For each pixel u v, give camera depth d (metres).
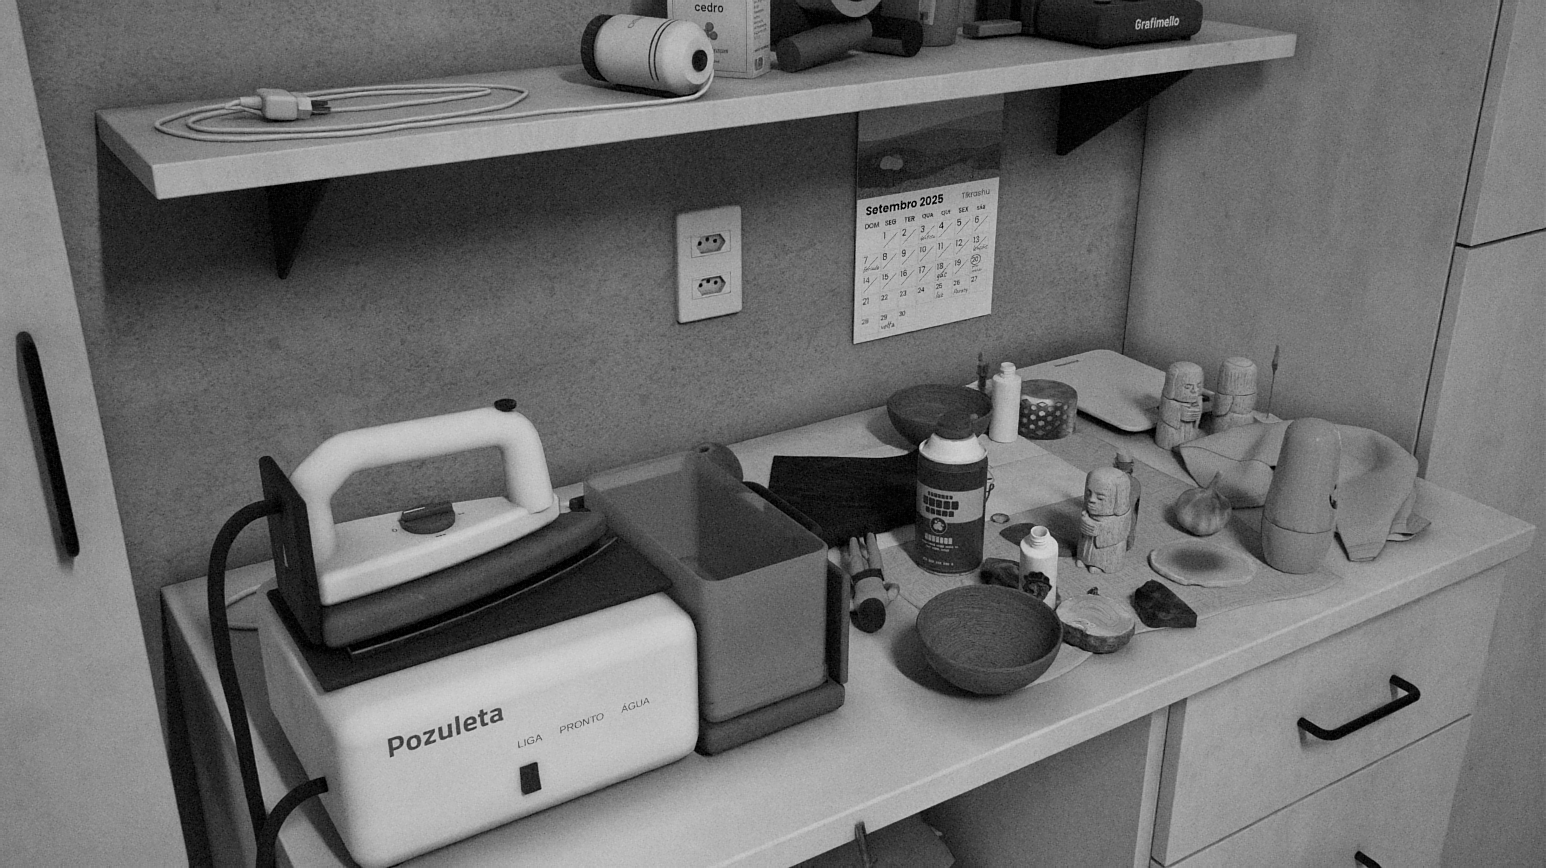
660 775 1.095
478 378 1.468
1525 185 1.526
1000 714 1.169
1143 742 1.311
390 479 1.453
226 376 1.329
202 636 1.278
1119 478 1.352
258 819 1.050
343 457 0.973
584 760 1.036
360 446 0.978
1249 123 1.715
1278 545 1.370
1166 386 1.630
